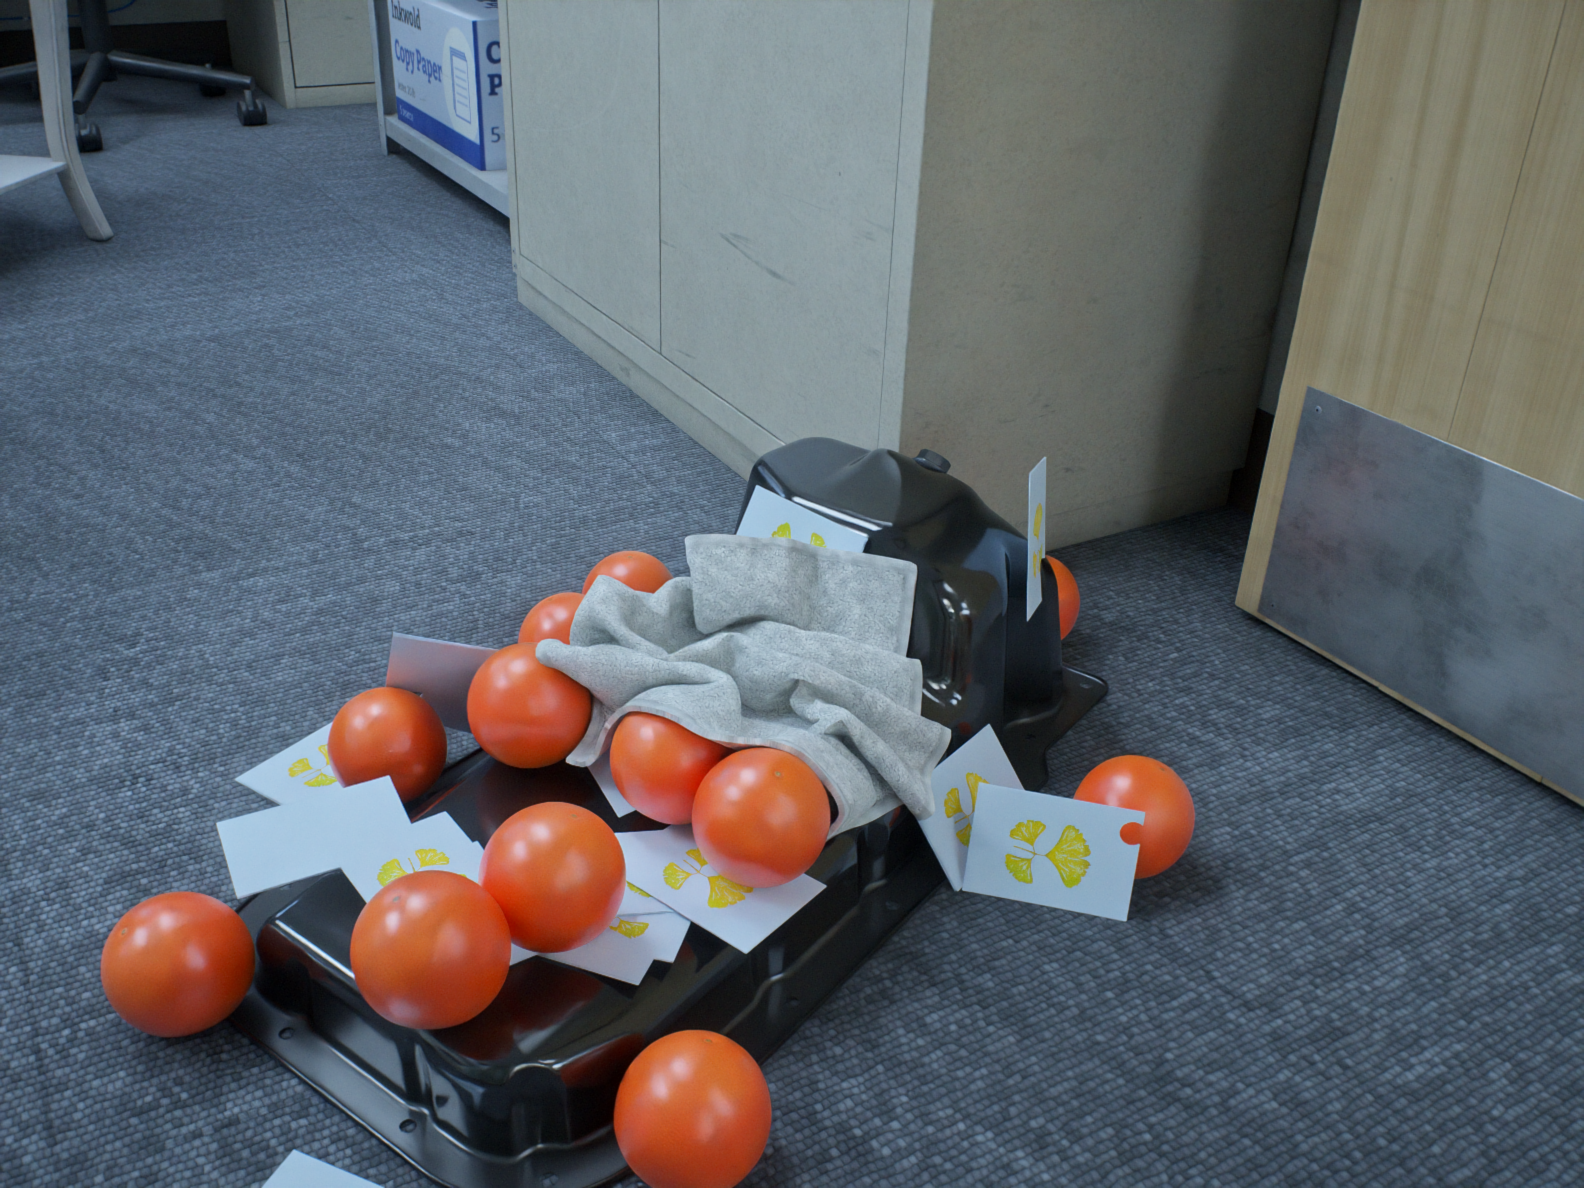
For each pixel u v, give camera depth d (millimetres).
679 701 818
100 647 1118
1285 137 1234
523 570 1252
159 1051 766
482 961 681
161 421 1512
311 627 1156
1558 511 947
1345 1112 758
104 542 1271
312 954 759
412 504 1359
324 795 863
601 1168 710
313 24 2920
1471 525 1005
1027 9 1042
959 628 944
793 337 1279
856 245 1157
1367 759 1046
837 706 852
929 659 949
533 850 716
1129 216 1183
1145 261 1215
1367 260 1028
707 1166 663
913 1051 787
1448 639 1044
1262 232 1272
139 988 732
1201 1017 816
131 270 1969
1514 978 851
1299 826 974
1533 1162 732
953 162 1070
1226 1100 763
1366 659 1111
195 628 1148
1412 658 1074
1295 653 1175
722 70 1284
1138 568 1297
